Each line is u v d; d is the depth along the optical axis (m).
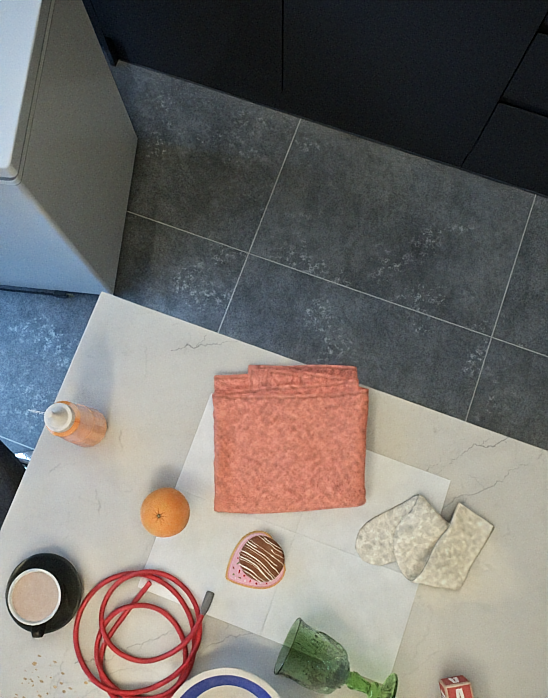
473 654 1.033
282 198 2.162
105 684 1.027
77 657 1.035
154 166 2.190
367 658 1.034
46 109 1.442
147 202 2.167
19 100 1.305
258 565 1.037
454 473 1.085
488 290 2.092
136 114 2.227
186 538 1.072
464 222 2.136
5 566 1.070
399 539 1.045
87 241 1.800
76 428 0.968
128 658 1.033
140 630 1.048
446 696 0.987
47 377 2.065
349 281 2.106
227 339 1.133
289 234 2.138
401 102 1.896
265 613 1.049
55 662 1.041
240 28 1.838
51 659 1.042
